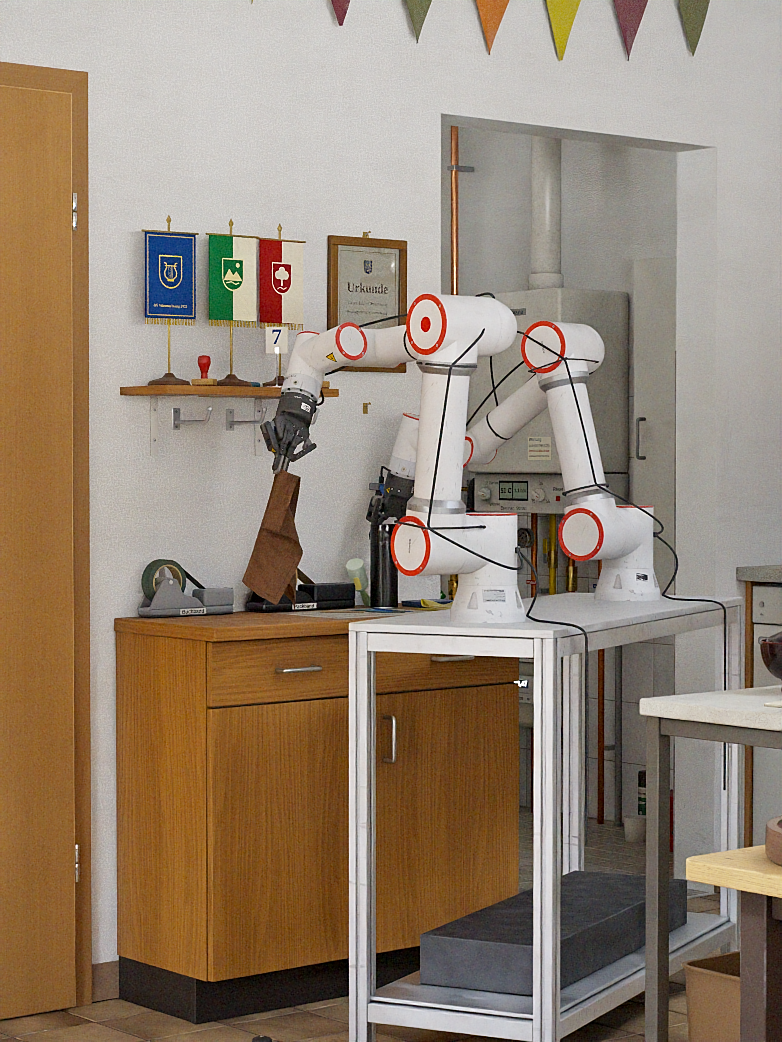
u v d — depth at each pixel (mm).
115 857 5209
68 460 5069
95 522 5156
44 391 5026
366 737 4561
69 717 5085
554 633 4382
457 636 4469
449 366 4437
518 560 8072
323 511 5562
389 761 5193
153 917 5088
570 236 7853
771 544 6585
